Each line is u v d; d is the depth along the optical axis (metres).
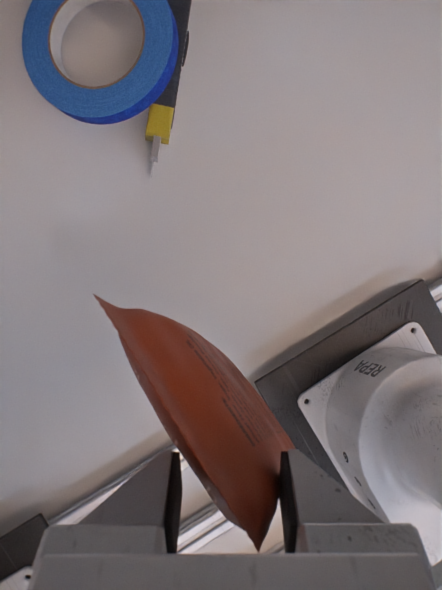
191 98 0.442
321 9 0.461
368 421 0.361
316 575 0.090
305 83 0.458
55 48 0.409
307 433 0.432
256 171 0.451
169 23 0.386
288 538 0.128
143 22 0.389
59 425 0.425
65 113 0.409
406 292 0.446
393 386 0.364
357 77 0.466
